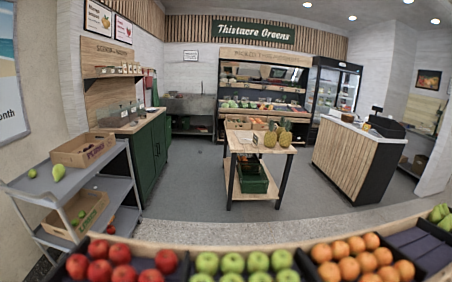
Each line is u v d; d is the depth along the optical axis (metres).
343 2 2.070
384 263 0.364
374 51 2.598
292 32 3.295
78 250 0.421
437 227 0.421
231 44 3.451
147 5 2.203
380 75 2.537
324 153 2.394
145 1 2.105
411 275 0.277
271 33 3.315
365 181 1.585
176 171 2.456
